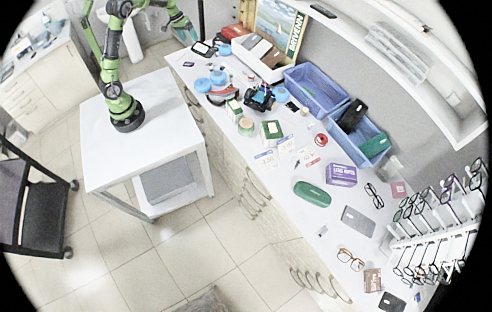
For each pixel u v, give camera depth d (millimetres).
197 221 1484
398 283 573
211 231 1455
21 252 697
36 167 987
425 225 497
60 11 1317
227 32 1101
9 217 718
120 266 1264
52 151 1667
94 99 921
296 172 796
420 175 710
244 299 1228
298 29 783
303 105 956
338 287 692
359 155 764
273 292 1257
